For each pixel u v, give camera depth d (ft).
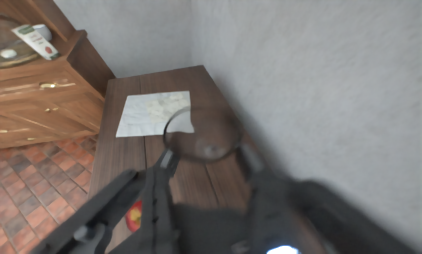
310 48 0.741
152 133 1.283
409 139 0.501
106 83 2.983
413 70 0.455
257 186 0.199
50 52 1.759
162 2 2.325
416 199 0.523
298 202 0.204
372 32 0.518
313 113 0.820
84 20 2.406
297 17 0.763
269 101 1.157
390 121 0.534
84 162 3.988
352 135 0.663
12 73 1.851
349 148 0.689
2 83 2.044
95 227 0.184
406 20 0.444
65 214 3.205
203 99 1.499
